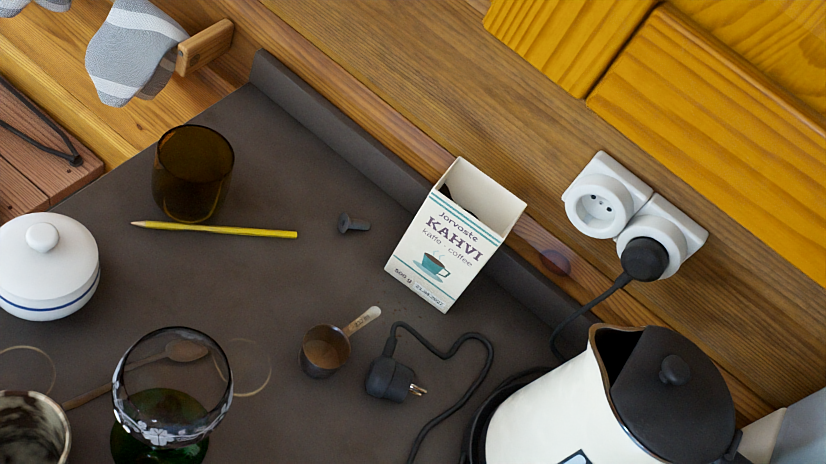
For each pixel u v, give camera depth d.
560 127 0.759
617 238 0.767
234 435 0.710
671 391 0.613
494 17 0.346
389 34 0.813
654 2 0.304
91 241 0.694
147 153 0.850
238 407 0.726
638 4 0.305
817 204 0.311
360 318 0.788
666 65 0.314
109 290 0.747
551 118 0.759
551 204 0.821
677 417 0.602
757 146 0.312
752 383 0.809
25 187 1.233
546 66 0.345
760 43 0.294
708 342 0.808
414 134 0.884
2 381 0.667
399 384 0.756
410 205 0.922
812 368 0.754
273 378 0.754
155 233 0.798
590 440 0.623
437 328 0.852
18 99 1.321
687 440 0.595
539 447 0.673
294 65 0.922
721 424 0.616
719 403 0.627
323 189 0.906
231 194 0.858
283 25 0.905
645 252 0.705
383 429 0.763
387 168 0.908
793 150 0.304
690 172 0.335
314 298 0.820
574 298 0.880
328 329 0.776
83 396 0.681
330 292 0.831
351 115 0.916
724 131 0.316
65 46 1.182
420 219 0.788
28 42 1.237
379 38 0.824
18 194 1.222
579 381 0.643
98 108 1.232
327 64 0.899
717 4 0.295
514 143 0.803
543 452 0.668
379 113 0.893
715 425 0.613
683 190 0.722
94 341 0.714
